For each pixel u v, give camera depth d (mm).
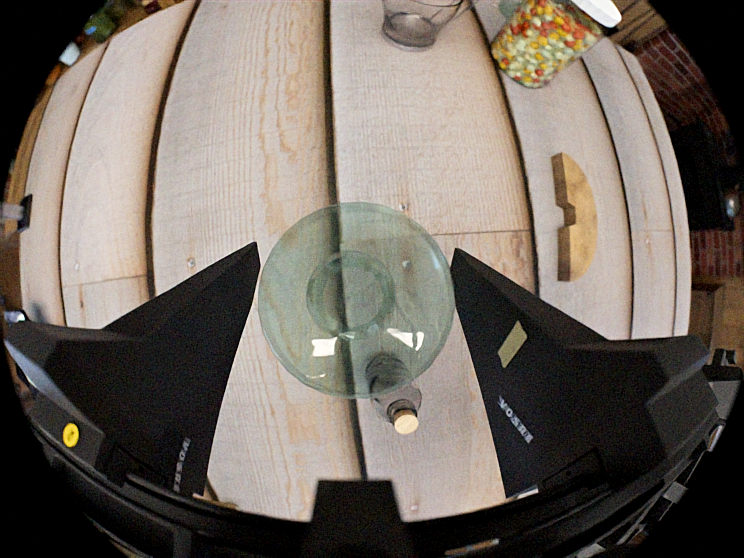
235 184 248
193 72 237
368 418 264
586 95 297
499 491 286
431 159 269
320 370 259
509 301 65
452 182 271
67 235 216
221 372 70
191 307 56
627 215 304
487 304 75
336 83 257
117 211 230
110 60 212
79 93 205
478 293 80
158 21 221
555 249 286
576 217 266
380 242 264
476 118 274
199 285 62
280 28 248
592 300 295
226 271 71
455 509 279
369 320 263
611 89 307
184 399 52
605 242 297
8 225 278
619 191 302
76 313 220
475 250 274
